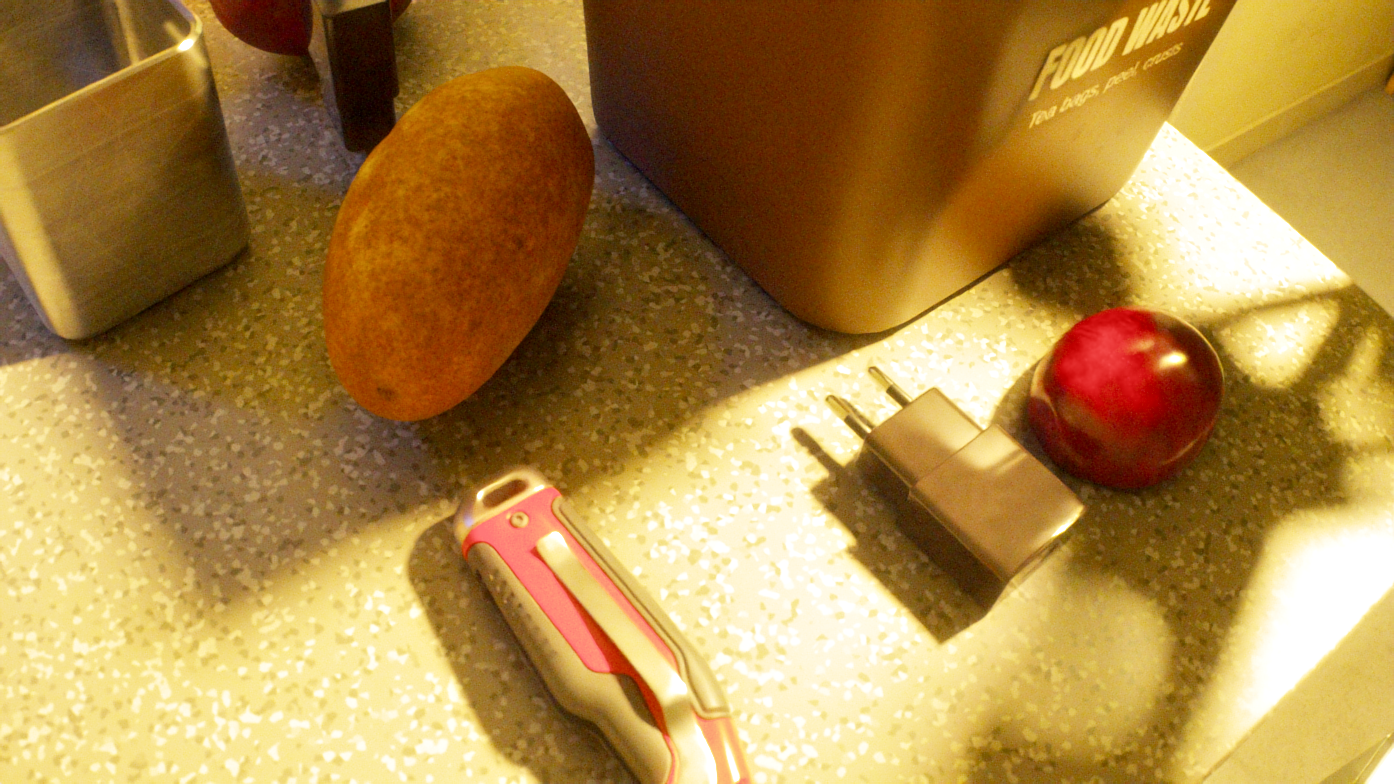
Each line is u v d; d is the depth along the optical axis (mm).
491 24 442
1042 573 315
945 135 283
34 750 254
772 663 292
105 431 312
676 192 378
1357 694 1300
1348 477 347
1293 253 410
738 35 303
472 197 289
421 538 304
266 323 342
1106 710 291
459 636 288
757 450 332
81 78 343
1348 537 332
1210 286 393
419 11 444
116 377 324
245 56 419
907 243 319
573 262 369
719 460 328
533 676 283
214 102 311
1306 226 1830
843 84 278
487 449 323
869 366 355
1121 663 300
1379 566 326
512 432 327
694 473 325
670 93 348
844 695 288
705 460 328
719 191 354
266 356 335
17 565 284
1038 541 297
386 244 281
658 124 364
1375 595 320
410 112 312
